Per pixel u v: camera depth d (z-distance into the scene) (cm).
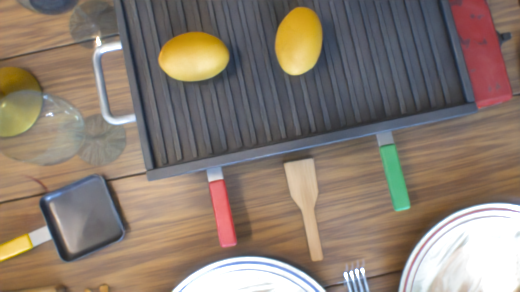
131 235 49.6
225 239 45.0
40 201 48.7
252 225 49.5
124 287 49.0
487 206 47.3
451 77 41.0
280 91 41.1
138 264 49.2
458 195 49.6
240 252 49.3
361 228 49.4
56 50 51.7
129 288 49.0
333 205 49.7
